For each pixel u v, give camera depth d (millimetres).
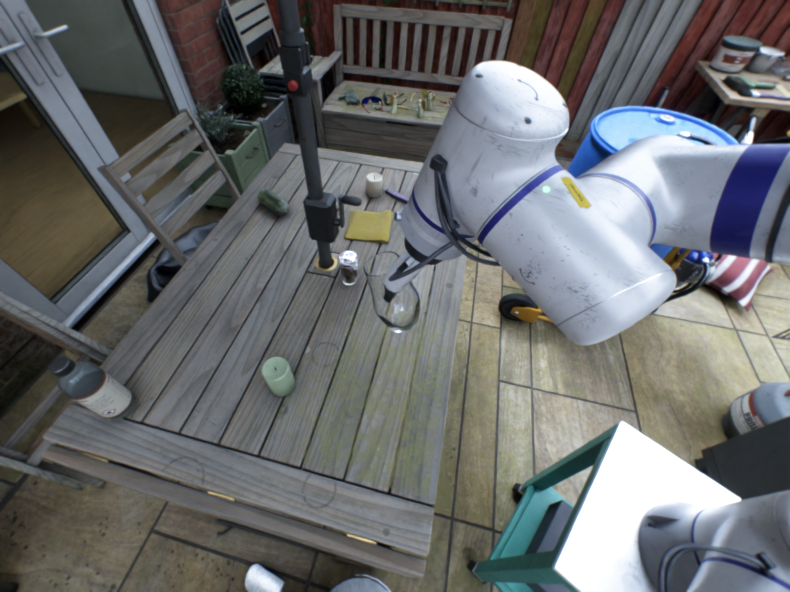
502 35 2304
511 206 305
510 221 308
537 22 2288
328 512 684
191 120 1427
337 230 999
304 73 671
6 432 1481
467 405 1575
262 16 2498
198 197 1479
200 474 723
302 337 932
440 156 332
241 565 1212
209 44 2295
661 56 2267
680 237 339
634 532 662
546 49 2384
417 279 1065
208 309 987
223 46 2425
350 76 2826
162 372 865
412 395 834
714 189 304
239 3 2276
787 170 274
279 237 1175
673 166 330
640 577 620
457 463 1429
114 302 1916
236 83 2181
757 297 1988
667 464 737
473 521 1301
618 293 275
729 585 437
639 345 1783
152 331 938
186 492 731
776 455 1096
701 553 543
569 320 304
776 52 2004
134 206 1242
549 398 1601
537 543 1020
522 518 1121
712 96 2235
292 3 596
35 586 1171
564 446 1471
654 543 619
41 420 1514
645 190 318
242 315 974
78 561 1214
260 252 1130
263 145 2317
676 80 2335
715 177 305
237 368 874
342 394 835
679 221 327
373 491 708
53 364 644
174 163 1366
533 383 1646
